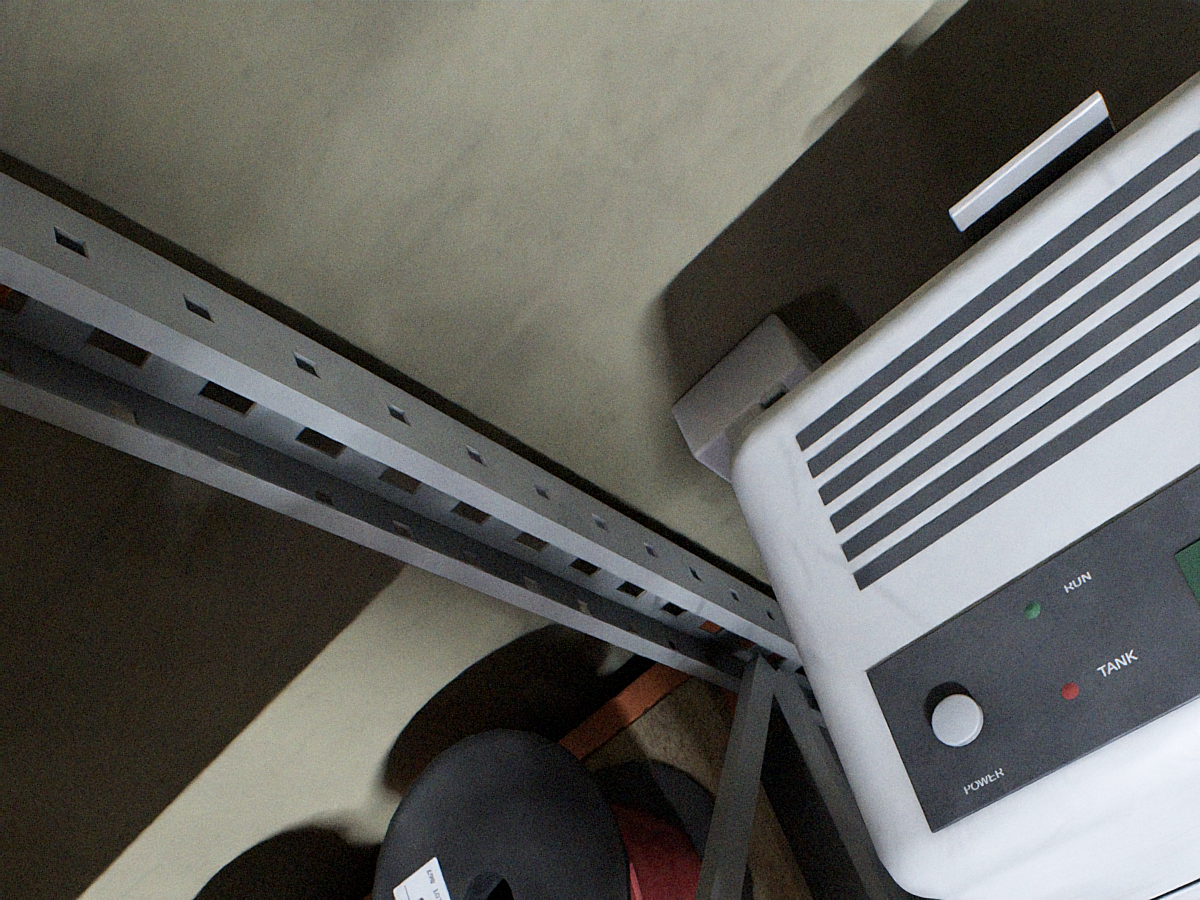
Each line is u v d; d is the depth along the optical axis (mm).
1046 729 350
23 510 534
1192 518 329
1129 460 341
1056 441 353
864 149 538
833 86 501
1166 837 427
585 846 681
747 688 780
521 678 847
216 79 398
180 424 478
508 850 716
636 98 470
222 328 431
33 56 364
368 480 565
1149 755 337
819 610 399
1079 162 376
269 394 448
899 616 381
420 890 760
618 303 565
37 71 369
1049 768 348
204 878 934
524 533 697
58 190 410
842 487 396
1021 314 362
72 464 522
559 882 691
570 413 620
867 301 632
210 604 644
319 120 427
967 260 377
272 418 508
